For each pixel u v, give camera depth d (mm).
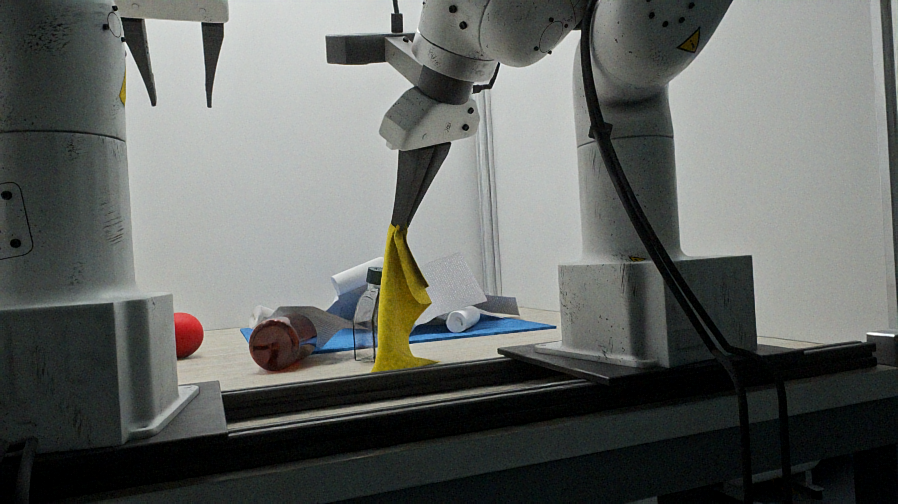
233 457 374
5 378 335
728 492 2295
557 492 443
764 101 731
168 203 1198
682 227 865
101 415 342
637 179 518
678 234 536
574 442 437
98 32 394
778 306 729
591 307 514
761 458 505
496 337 883
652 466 470
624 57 451
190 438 353
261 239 1254
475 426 425
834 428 532
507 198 1345
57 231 376
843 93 642
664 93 541
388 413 406
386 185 1342
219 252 1227
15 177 371
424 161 633
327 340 840
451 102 593
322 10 1302
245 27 1250
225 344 985
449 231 1388
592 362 505
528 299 1284
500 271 1396
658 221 520
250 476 366
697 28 432
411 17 1366
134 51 675
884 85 573
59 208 376
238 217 1240
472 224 1406
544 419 443
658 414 461
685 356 475
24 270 371
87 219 386
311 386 518
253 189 1251
